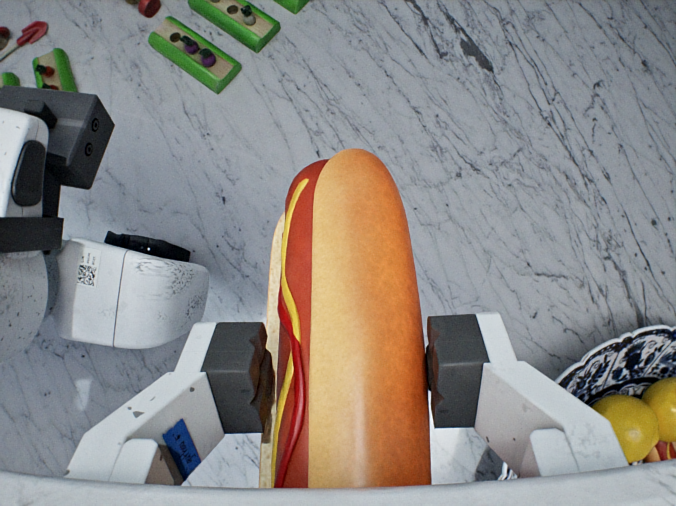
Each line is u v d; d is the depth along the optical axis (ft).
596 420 0.244
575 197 1.716
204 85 1.724
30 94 0.874
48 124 0.835
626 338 1.404
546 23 1.818
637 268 1.687
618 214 1.714
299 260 0.393
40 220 0.720
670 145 1.765
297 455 0.336
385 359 0.324
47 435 1.535
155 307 0.884
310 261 0.388
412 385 0.330
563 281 1.670
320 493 0.200
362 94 1.743
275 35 1.766
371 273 0.347
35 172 0.741
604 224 1.706
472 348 0.307
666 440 1.395
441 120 1.739
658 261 1.694
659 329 1.409
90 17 1.758
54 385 1.561
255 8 1.714
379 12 1.795
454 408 0.317
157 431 0.277
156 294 0.882
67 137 0.847
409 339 0.343
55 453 1.527
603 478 0.190
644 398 1.461
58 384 1.562
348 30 1.779
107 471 0.237
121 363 1.581
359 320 0.331
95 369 1.574
